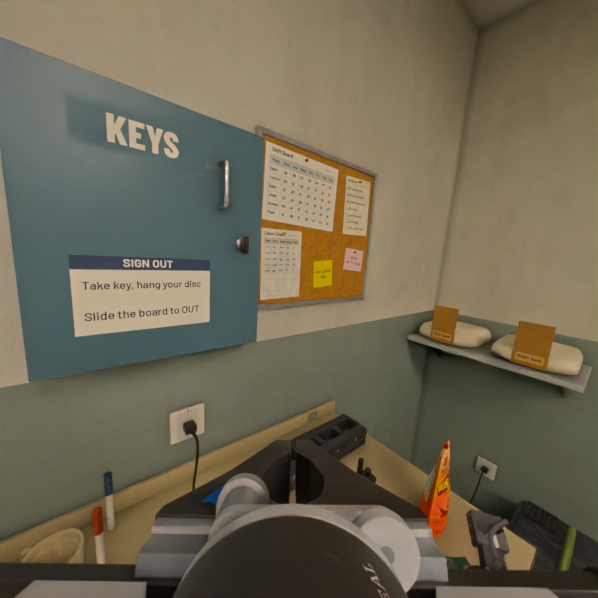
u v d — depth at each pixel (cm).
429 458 156.4
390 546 6.1
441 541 57.8
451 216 139.4
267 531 5.3
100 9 44.9
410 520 8.3
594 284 101.6
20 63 33.9
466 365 138.0
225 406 74.1
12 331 45.1
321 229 83.1
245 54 60.9
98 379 54.1
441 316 118.7
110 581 6.8
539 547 95.6
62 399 51.0
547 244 111.2
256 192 57.5
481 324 131.6
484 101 125.3
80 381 52.2
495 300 126.5
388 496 9.6
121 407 57.7
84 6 43.6
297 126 72.8
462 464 142.4
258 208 58.5
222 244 54.8
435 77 109.7
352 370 109.4
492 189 124.9
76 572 7.1
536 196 113.0
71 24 43.1
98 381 54.1
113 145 41.1
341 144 84.0
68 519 53.7
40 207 37.4
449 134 125.0
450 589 6.7
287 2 64.9
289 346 85.2
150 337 49.3
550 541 98.0
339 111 81.1
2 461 47.2
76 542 46.9
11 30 39.4
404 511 8.7
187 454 69.4
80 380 52.2
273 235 72.5
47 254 38.6
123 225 43.7
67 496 54.3
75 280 41.1
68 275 40.5
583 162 101.9
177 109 45.6
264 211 69.5
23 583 6.8
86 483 56.0
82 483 55.6
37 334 39.5
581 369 99.3
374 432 130.3
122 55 47.6
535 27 110.1
